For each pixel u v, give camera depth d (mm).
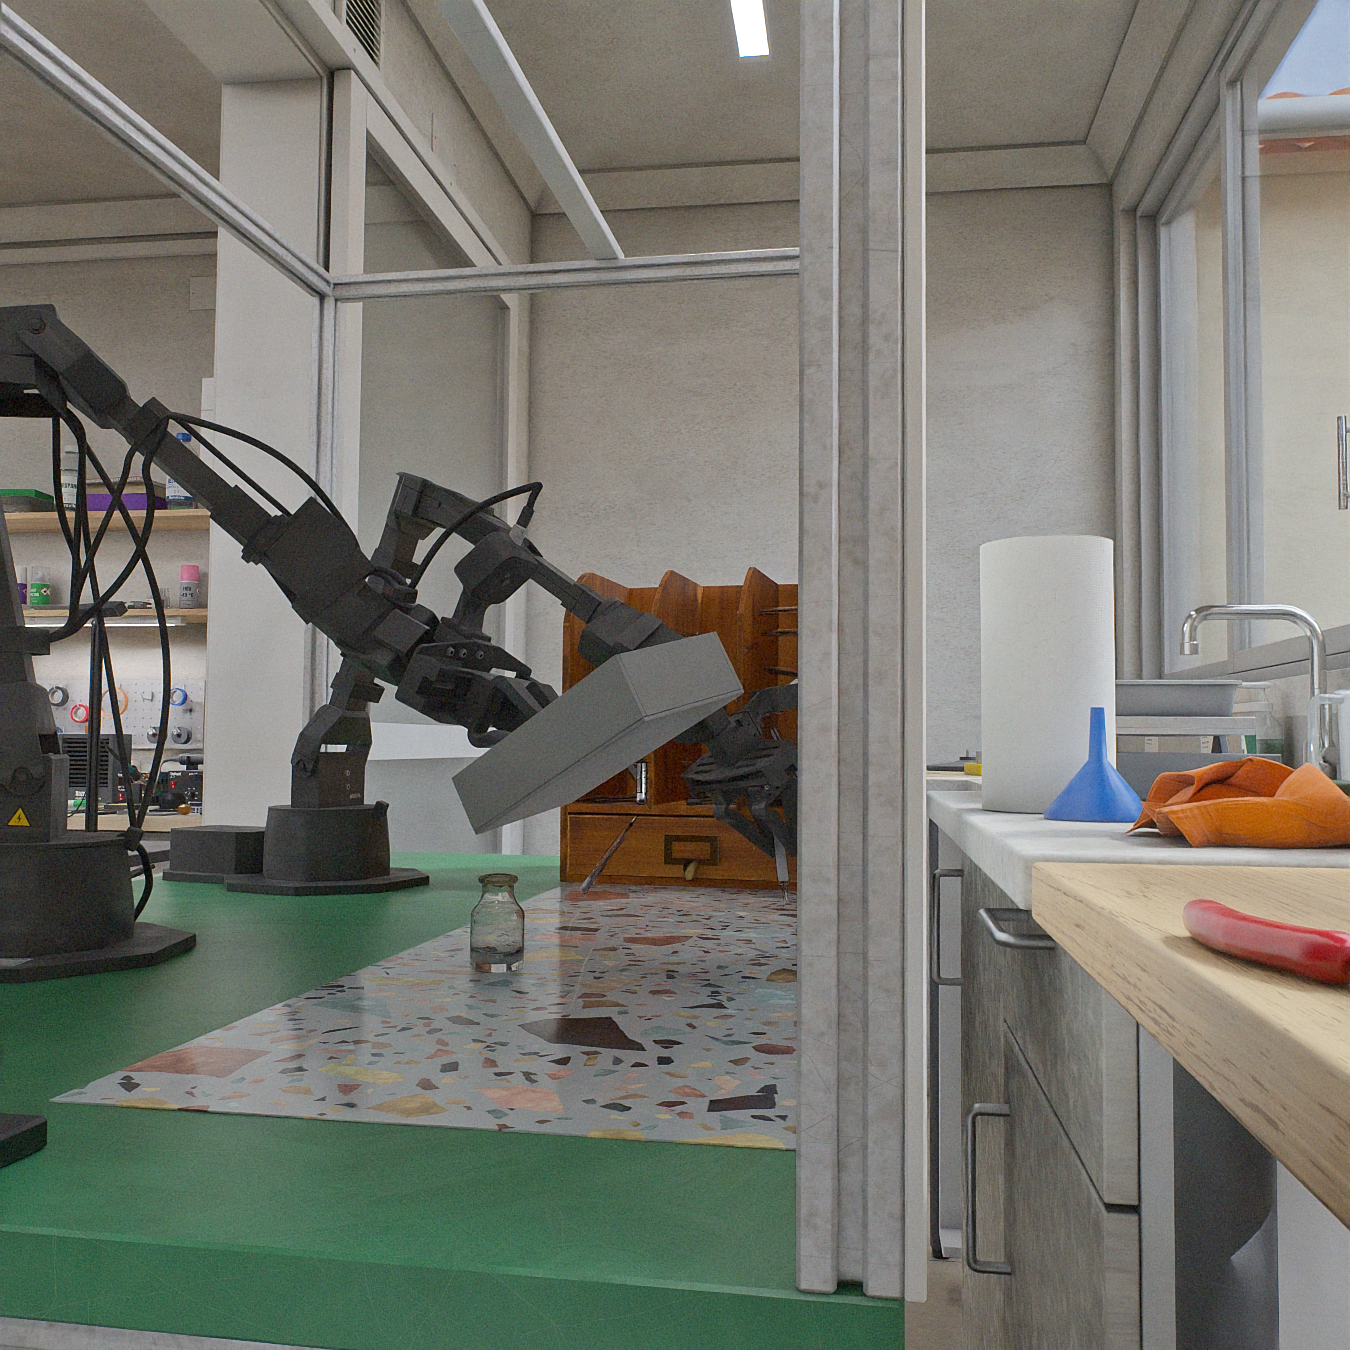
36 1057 596
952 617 3385
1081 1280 698
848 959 355
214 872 1338
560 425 3571
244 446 2174
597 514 3542
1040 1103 855
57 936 829
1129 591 3230
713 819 1315
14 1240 389
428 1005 716
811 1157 348
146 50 2920
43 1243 387
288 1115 504
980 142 3330
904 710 350
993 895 1152
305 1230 388
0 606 860
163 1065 579
